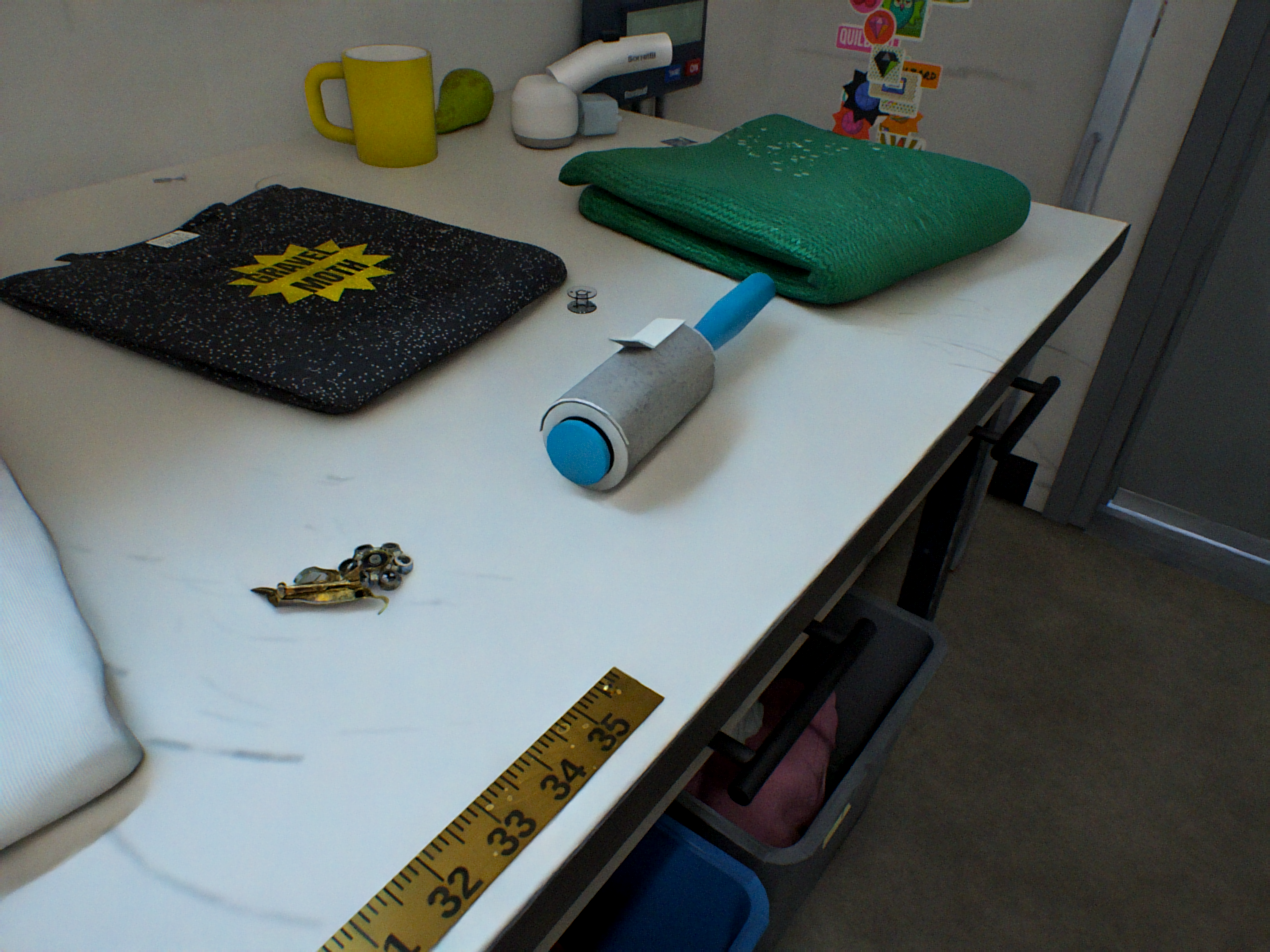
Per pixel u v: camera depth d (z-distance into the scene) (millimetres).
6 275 624
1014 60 1399
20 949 254
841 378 545
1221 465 1588
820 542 416
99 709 297
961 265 702
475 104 952
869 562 1577
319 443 468
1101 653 1416
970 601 1504
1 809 268
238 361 493
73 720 291
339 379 480
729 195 648
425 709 329
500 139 946
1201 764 1248
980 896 1079
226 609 367
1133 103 1330
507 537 411
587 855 294
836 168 722
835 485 454
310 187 799
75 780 281
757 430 494
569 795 300
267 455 457
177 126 830
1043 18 1351
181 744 313
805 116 1644
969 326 612
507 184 825
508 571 392
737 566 400
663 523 423
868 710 1138
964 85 1459
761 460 470
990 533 1657
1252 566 1598
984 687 1350
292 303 560
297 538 405
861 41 1523
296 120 923
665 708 333
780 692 1144
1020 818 1168
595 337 579
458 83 945
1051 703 1329
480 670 345
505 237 717
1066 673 1379
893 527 625
